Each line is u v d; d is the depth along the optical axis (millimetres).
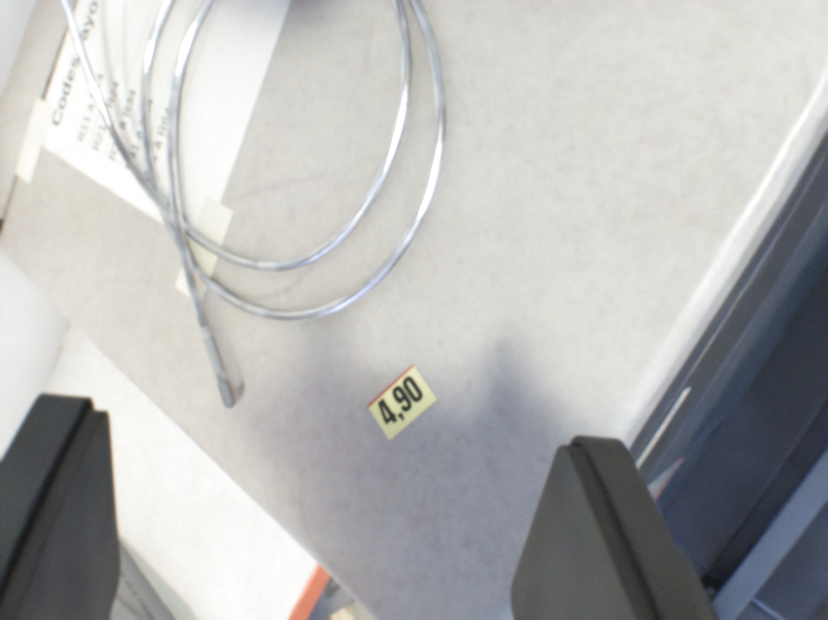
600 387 221
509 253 237
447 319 249
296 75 284
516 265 235
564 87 227
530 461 233
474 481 244
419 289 255
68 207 361
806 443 977
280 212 288
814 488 791
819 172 346
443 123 246
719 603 843
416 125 255
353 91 270
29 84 382
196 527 456
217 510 446
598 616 73
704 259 206
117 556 90
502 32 238
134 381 335
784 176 197
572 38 226
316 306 279
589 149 223
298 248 284
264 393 293
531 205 233
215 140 307
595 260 222
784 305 643
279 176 289
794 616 980
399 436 259
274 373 290
